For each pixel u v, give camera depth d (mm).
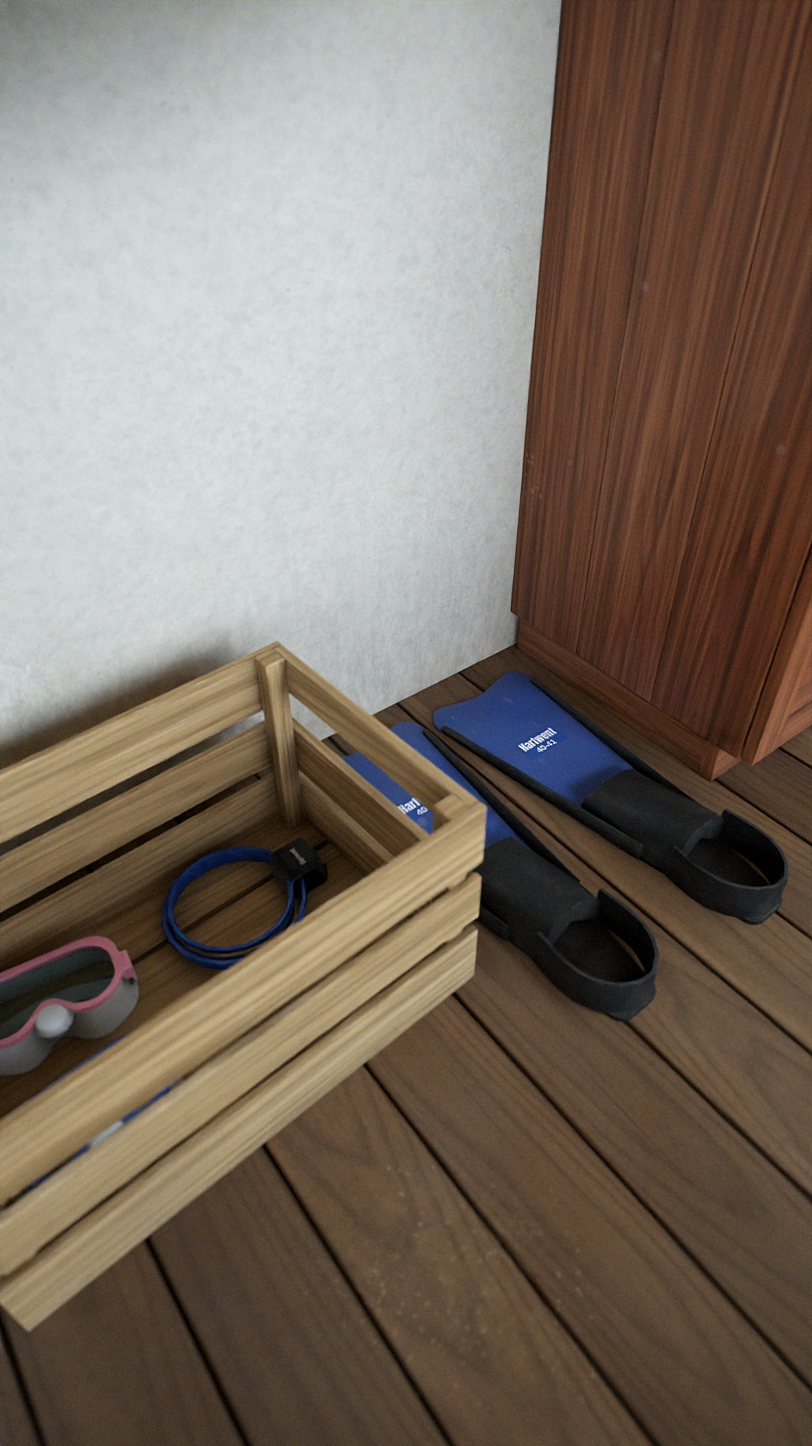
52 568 858
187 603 977
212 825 1034
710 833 1059
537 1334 708
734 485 940
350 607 1137
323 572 1077
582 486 1120
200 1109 713
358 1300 728
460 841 775
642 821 1064
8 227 688
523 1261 747
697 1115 839
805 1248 753
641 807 1077
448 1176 800
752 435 899
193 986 934
